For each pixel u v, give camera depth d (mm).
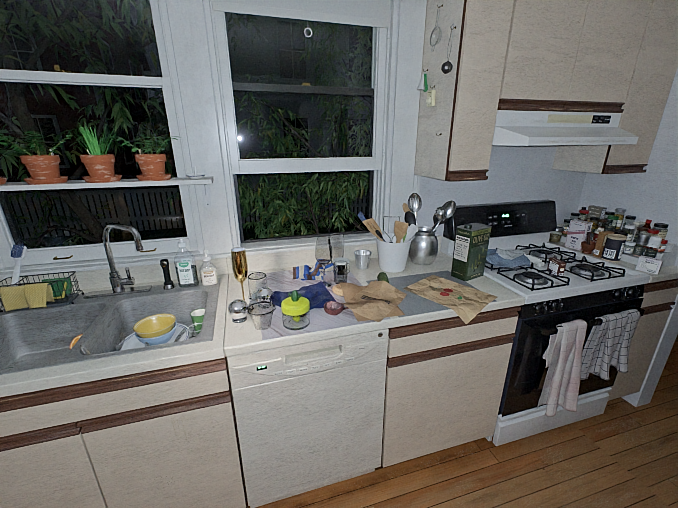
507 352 1493
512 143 1420
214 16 1339
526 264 1671
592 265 1700
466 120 1406
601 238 1822
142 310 1409
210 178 1390
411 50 1545
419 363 1354
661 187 1761
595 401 1811
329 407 1295
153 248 1559
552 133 1446
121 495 1142
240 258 1183
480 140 1458
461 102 1373
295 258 1715
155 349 1043
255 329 1155
